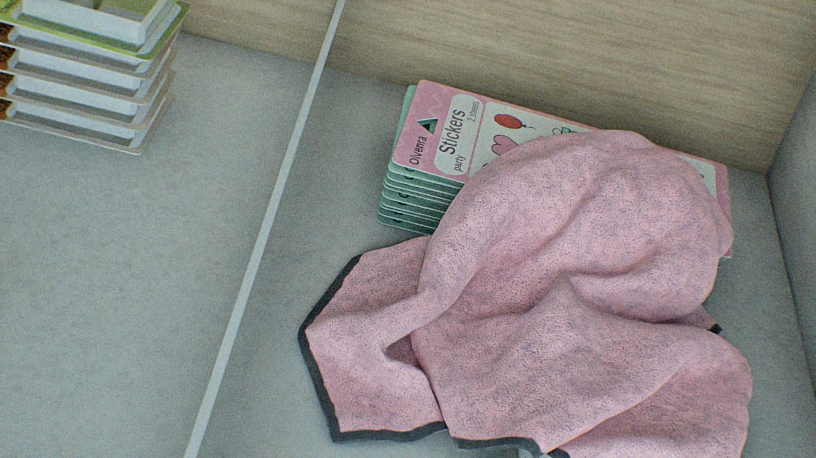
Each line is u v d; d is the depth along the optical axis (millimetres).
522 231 663
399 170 676
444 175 676
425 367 595
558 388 557
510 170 657
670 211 651
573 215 651
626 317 650
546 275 648
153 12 668
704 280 641
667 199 652
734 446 559
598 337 596
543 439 534
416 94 736
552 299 599
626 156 674
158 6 674
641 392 571
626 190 652
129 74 668
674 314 651
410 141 695
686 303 645
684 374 600
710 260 641
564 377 564
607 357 587
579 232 643
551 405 548
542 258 646
